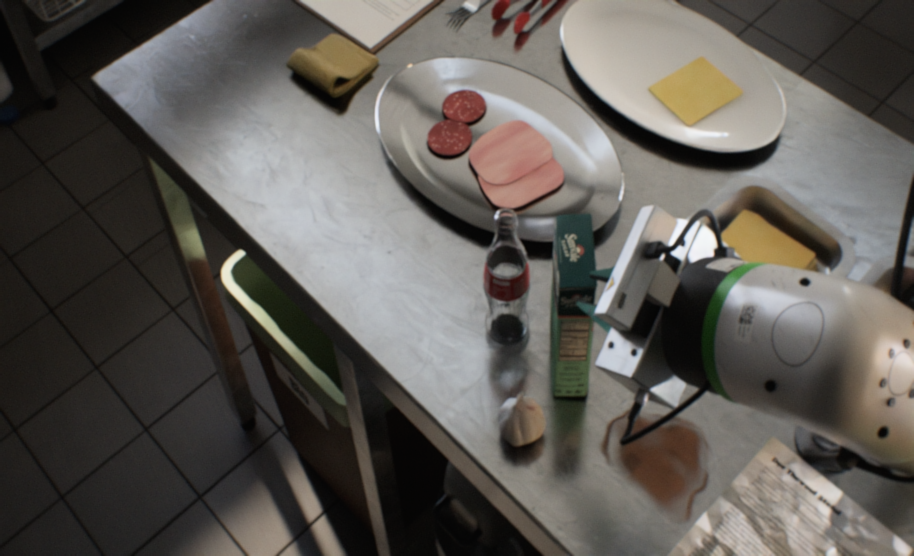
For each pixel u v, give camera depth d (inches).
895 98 104.82
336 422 68.54
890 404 28.06
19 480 85.09
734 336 30.60
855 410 27.98
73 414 88.50
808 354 28.24
